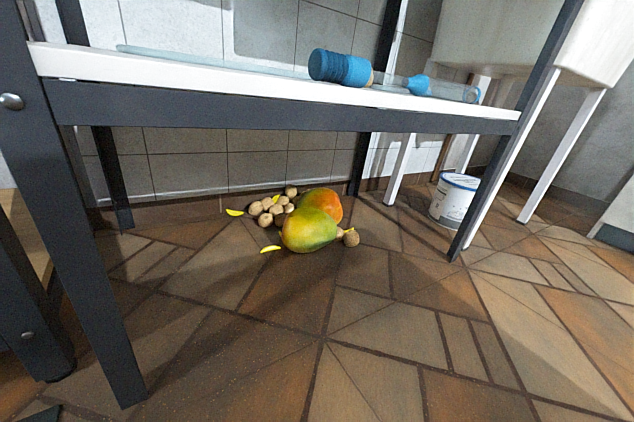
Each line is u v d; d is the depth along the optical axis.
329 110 0.300
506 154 0.615
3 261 0.272
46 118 0.181
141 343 0.431
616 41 0.650
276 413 0.368
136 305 0.494
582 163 1.372
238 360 0.427
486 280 0.712
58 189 0.203
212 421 0.350
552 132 1.451
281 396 0.388
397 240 0.837
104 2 0.499
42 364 0.345
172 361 0.412
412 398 0.411
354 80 0.386
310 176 0.968
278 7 0.657
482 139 1.539
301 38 0.721
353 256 0.728
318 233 0.657
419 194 1.247
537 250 0.905
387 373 0.442
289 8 0.671
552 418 0.413
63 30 0.460
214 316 0.495
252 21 0.641
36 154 0.187
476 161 1.629
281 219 0.792
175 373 0.397
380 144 1.087
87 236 0.229
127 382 0.329
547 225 1.118
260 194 0.888
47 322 0.327
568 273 0.799
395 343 0.496
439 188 0.963
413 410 0.396
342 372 0.433
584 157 1.362
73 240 0.224
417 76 0.467
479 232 0.969
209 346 0.442
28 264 0.309
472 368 0.471
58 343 0.346
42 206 0.202
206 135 0.708
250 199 0.876
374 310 0.562
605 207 1.323
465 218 0.730
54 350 0.345
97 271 0.247
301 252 0.678
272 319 0.507
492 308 0.617
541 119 1.481
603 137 1.295
